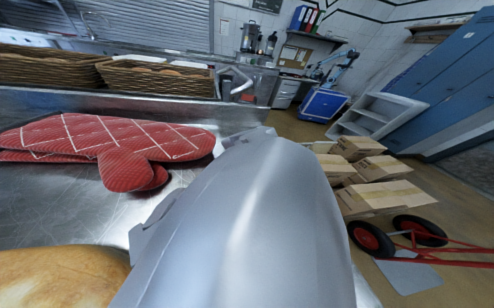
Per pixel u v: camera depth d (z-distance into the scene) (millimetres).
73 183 188
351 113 1903
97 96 271
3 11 1658
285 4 1984
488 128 1492
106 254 115
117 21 1867
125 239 146
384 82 2360
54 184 184
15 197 164
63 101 269
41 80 338
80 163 217
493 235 1115
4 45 398
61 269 100
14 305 84
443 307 713
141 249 55
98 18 1816
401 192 891
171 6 1820
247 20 2068
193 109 327
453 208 1298
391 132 1855
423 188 1477
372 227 807
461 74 1330
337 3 2055
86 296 91
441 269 857
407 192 899
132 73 354
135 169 174
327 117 2415
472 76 1275
